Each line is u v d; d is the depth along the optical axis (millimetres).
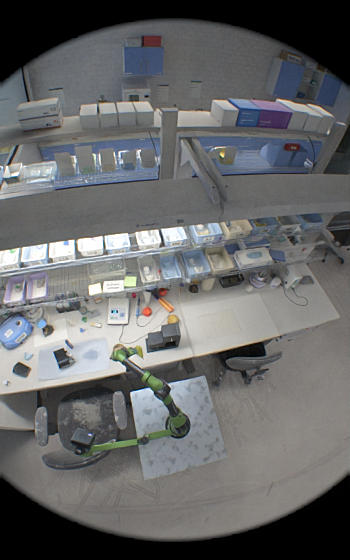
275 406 2222
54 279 1915
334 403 2252
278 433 2075
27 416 1750
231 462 1918
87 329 1690
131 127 1301
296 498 1719
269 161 1833
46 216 713
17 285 1385
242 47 3019
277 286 2049
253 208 845
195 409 1544
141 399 1556
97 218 732
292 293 2017
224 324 1791
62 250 1121
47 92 2988
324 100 3683
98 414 1618
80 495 1669
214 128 1410
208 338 1716
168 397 1182
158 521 1603
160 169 1520
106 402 1673
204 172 863
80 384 2215
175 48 2914
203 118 1471
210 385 2309
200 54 3047
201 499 1731
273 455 1959
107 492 1711
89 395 1692
